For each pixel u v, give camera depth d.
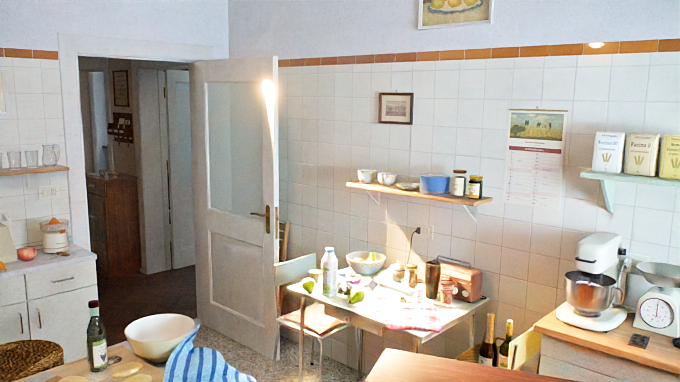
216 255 4.036
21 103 3.137
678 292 2.257
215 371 1.828
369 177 3.166
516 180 2.685
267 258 3.616
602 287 2.143
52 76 3.242
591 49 2.375
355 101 3.340
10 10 3.034
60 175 3.350
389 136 3.194
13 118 3.116
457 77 2.844
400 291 2.901
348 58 3.332
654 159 2.153
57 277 2.995
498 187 2.760
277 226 3.551
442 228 3.018
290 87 3.723
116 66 5.418
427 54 2.947
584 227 2.490
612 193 2.359
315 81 3.553
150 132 5.290
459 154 2.890
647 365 2.002
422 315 2.532
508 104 2.671
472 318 2.859
